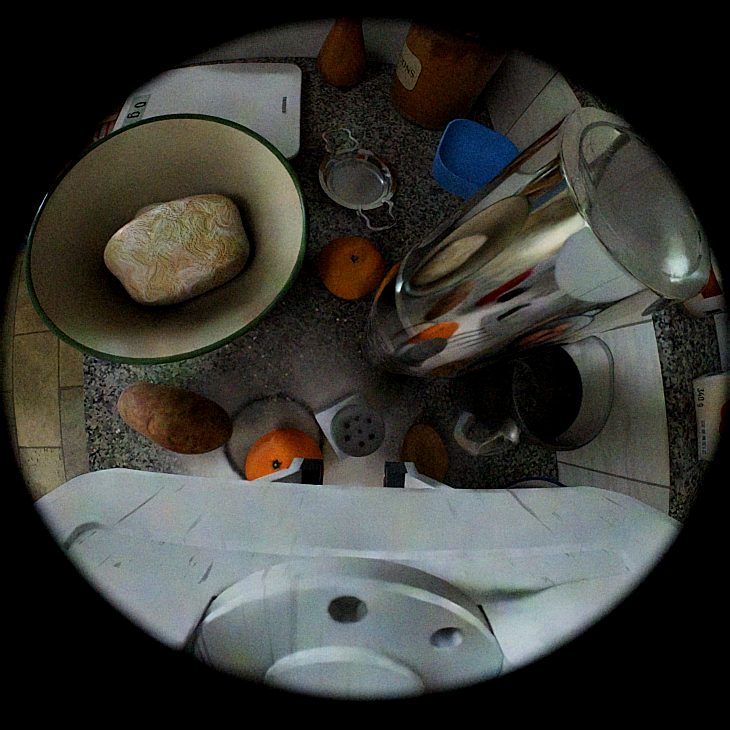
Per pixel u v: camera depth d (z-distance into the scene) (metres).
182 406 0.252
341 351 0.330
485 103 0.412
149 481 0.101
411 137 0.379
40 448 0.992
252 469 0.262
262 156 0.259
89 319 0.235
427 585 0.051
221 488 0.102
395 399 0.334
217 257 0.265
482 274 0.103
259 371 0.313
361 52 0.325
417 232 0.363
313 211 0.343
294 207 0.257
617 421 0.276
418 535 0.082
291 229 0.264
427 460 0.327
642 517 0.082
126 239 0.241
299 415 0.314
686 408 0.210
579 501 0.100
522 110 0.344
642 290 0.070
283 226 0.276
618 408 0.275
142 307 0.282
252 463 0.264
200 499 0.093
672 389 0.216
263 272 0.296
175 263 0.256
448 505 0.099
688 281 0.072
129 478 0.101
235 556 0.072
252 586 0.050
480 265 0.102
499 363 0.150
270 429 0.308
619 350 0.271
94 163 0.233
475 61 0.273
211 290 0.304
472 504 0.099
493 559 0.075
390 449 0.326
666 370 0.221
